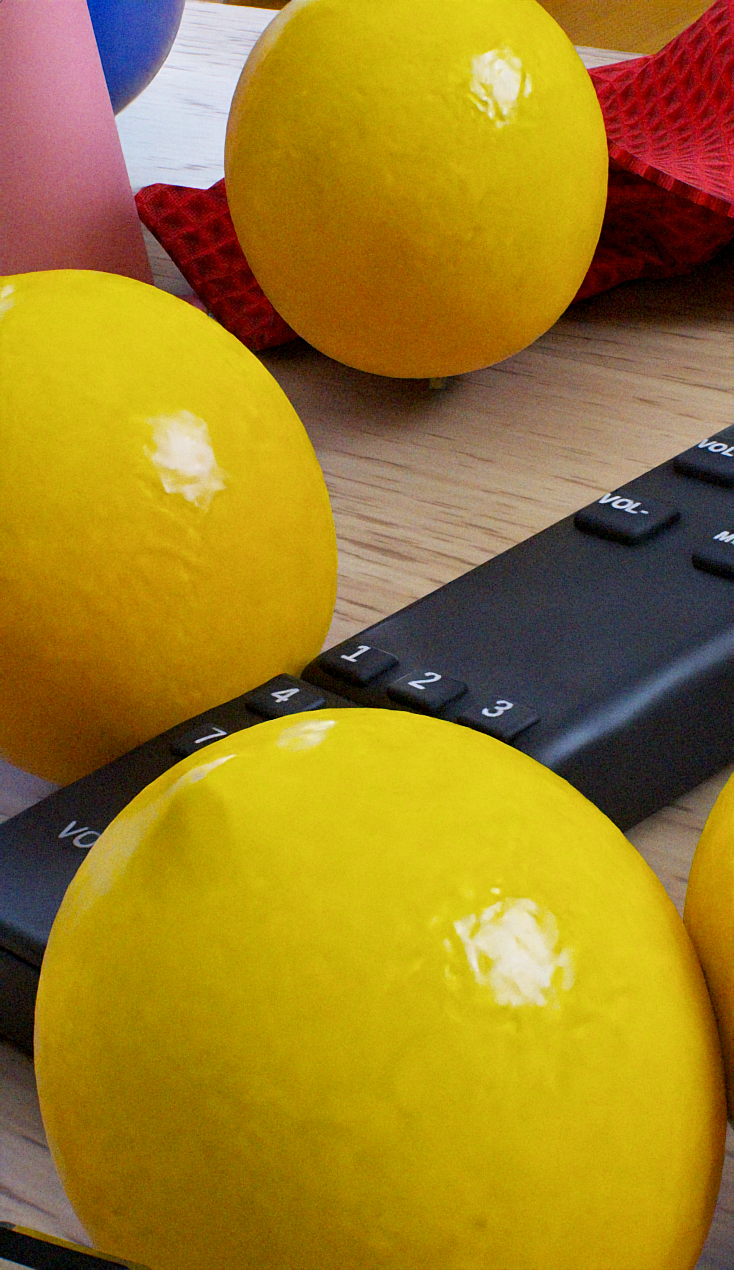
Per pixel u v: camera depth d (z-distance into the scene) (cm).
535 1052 25.2
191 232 55.4
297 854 25.5
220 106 67.8
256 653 38.8
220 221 55.6
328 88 46.9
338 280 47.9
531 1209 25.2
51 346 38.2
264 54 48.1
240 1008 25.0
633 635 38.9
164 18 62.1
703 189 51.5
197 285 55.0
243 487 38.4
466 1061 24.9
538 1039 25.2
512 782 26.6
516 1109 25.1
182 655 38.2
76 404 37.8
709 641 38.6
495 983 25.1
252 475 38.6
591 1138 25.5
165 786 26.8
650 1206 26.1
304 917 25.1
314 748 26.5
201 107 67.9
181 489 37.9
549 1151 25.2
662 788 38.3
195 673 38.4
